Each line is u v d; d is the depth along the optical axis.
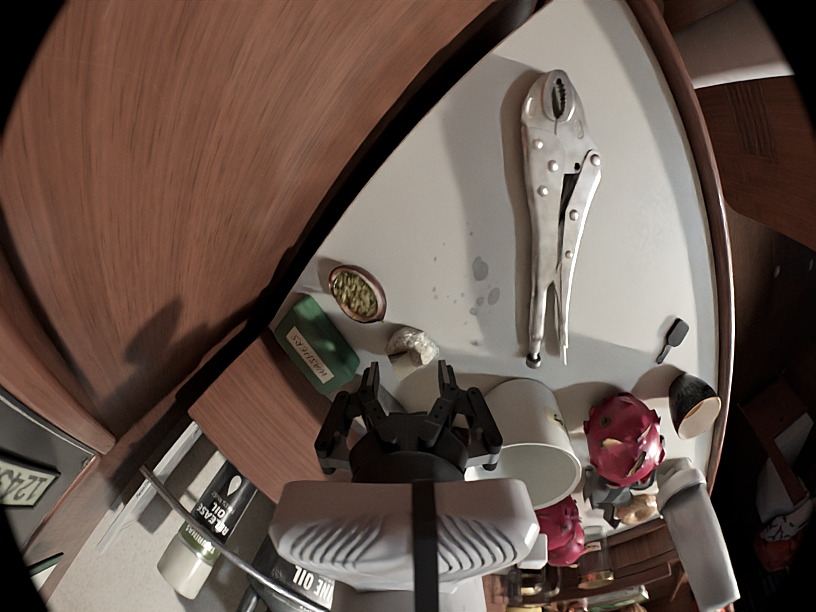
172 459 0.209
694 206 0.134
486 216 0.209
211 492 0.245
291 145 0.132
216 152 0.084
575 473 0.204
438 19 0.120
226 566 0.285
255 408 0.294
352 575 0.065
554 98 0.148
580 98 0.131
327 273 0.285
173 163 0.066
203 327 0.207
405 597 0.067
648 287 0.183
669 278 0.171
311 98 0.111
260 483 0.256
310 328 0.288
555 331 0.237
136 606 0.142
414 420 0.179
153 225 0.076
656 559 0.292
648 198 0.152
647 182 0.147
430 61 0.167
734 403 0.861
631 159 0.145
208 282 0.161
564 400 0.271
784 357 0.567
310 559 0.059
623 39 0.104
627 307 0.200
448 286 0.250
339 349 0.304
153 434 0.235
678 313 0.179
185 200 0.086
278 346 0.362
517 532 0.056
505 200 0.198
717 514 1.349
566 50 0.126
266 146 0.113
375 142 0.242
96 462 0.060
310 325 0.286
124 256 0.068
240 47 0.055
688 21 0.277
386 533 0.058
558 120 0.143
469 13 0.131
